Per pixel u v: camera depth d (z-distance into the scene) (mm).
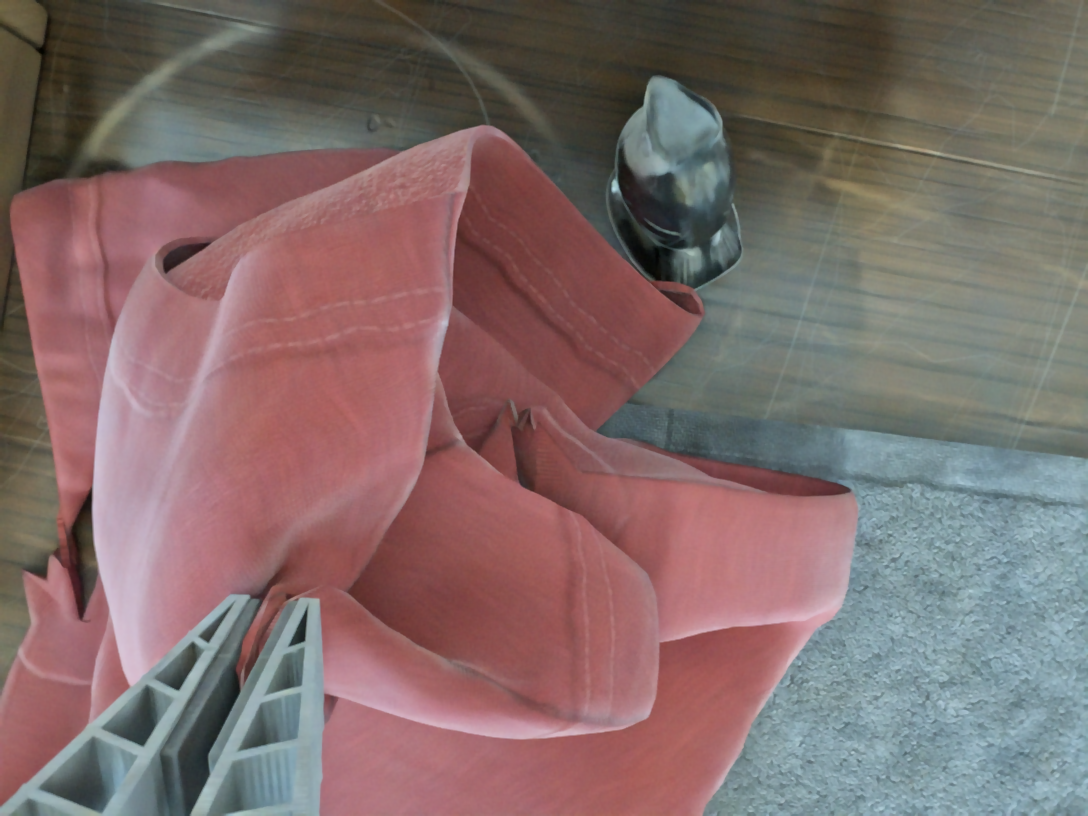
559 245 188
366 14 209
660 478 162
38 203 206
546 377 191
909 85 205
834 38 205
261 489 124
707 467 202
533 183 184
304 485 128
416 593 157
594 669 149
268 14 210
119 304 208
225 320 136
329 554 144
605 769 182
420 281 136
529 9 207
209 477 124
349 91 209
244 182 205
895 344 206
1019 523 202
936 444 202
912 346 206
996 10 203
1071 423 205
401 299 135
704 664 189
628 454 186
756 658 192
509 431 167
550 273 189
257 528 126
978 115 204
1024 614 203
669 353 199
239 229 168
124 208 208
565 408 188
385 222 136
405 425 135
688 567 166
